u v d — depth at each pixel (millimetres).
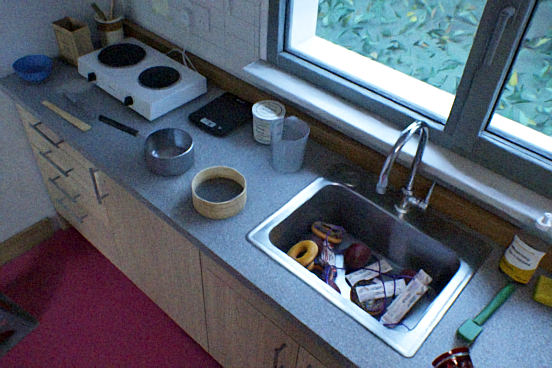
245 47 1791
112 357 2071
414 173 1392
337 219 1647
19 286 2310
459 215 1458
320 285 1283
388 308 1414
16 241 2386
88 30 1973
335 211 1633
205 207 1422
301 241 1502
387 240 1534
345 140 1640
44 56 1973
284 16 1636
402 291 1414
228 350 1769
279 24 1637
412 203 1442
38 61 1987
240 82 1880
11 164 2188
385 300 1402
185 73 1886
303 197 1518
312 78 1650
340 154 1676
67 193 2049
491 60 1145
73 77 1977
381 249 1569
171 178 1564
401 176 1538
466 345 1160
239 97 1880
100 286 2325
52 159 2086
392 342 1169
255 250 1363
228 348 1759
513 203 1272
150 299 2282
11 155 2166
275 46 1695
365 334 1186
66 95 1856
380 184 1232
